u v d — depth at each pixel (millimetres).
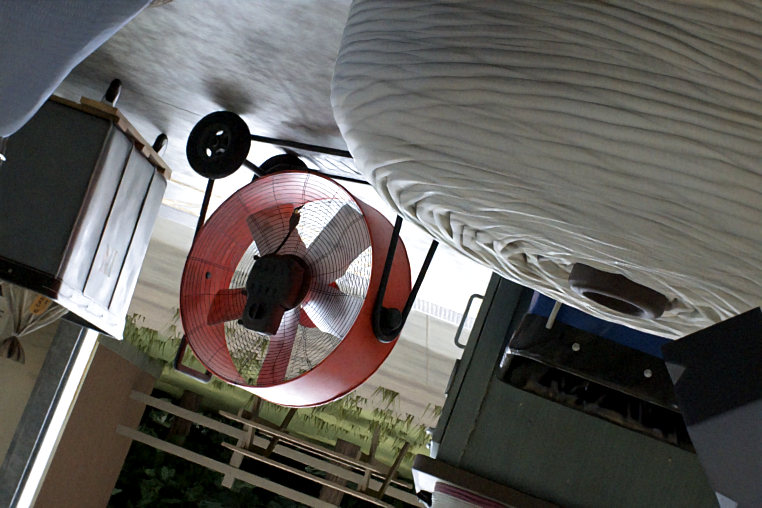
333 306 4778
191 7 3969
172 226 7969
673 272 300
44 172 4948
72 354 7410
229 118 4914
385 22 308
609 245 300
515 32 283
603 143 278
